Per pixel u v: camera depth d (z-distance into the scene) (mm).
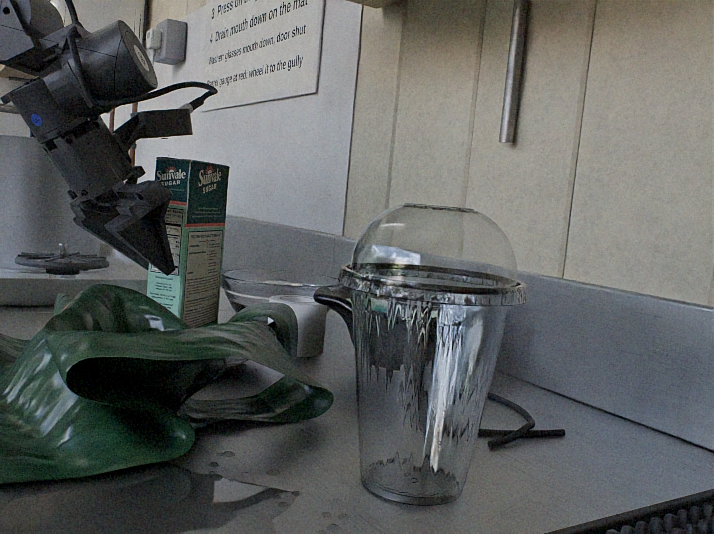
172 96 1591
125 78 567
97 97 571
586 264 592
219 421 452
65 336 388
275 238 1080
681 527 340
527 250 650
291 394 498
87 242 1037
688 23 517
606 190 576
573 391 581
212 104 1347
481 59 710
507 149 675
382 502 353
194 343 402
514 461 427
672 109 527
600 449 464
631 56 559
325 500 349
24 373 444
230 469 377
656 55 539
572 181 610
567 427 506
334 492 360
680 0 523
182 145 1522
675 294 522
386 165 852
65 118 576
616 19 571
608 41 578
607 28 579
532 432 474
